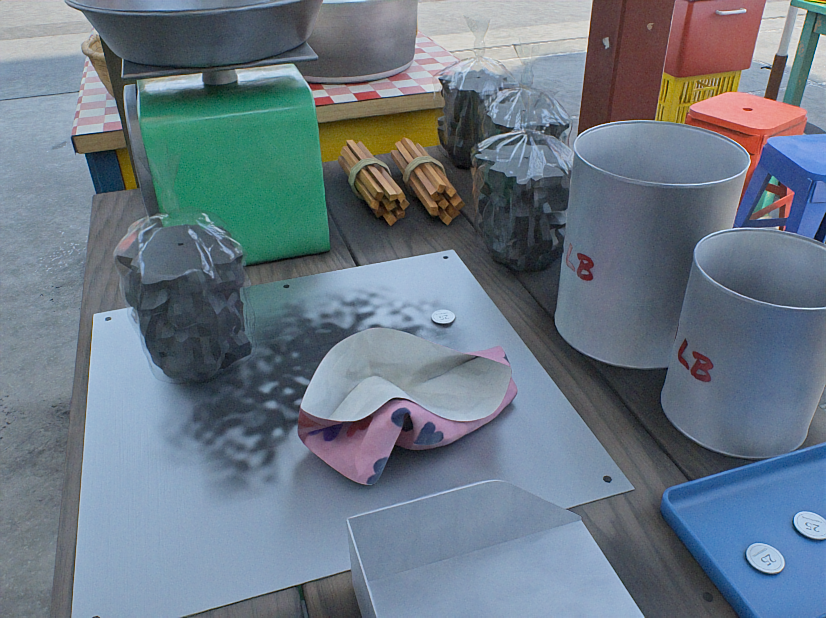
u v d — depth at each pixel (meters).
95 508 0.541
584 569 0.490
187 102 0.741
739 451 0.569
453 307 0.755
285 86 0.775
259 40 0.691
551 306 0.754
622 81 0.973
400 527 0.465
